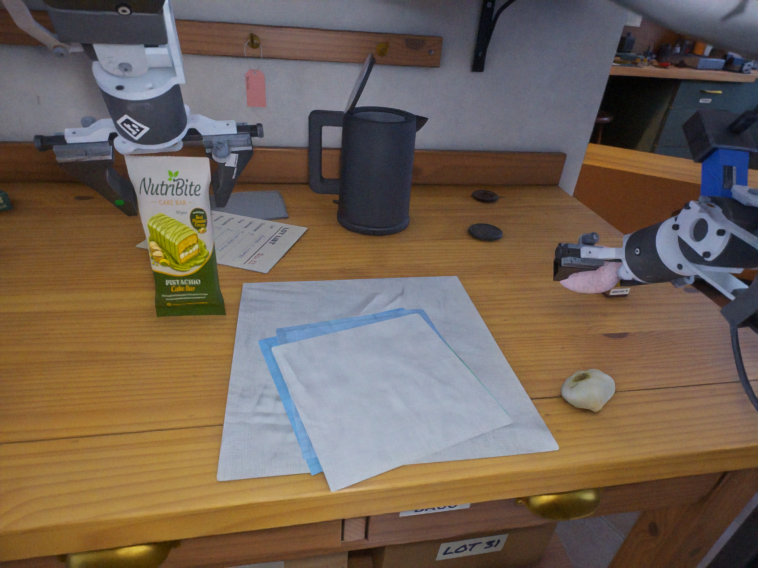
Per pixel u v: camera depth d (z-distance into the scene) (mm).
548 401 477
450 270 688
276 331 535
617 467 427
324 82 864
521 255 744
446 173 978
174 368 479
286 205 844
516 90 933
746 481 558
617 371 524
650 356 551
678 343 576
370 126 679
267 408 441
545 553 961
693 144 404
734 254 367
